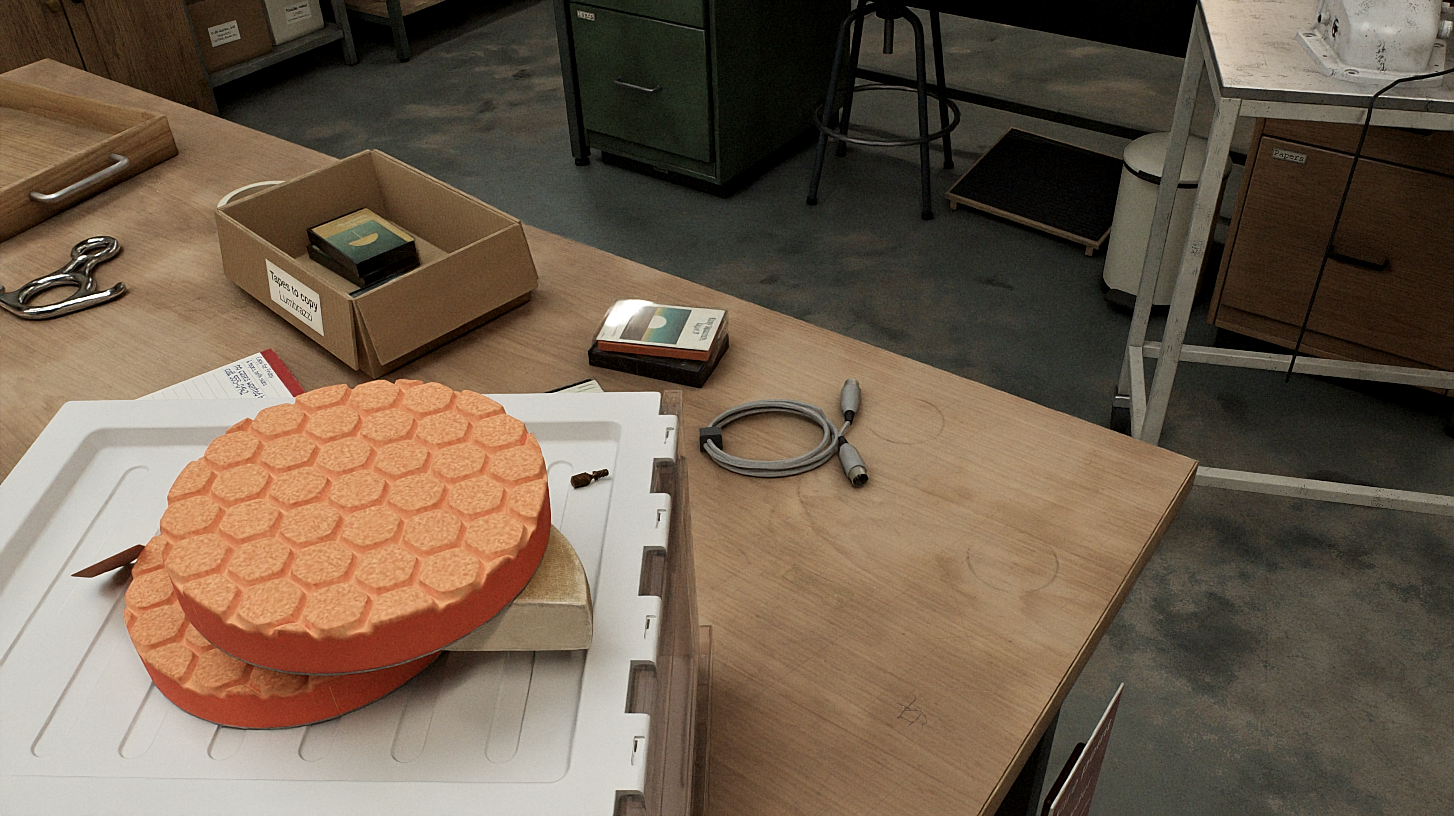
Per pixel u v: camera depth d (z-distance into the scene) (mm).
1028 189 2849
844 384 978
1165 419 2213
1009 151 2963
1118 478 884
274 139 1476
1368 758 1588
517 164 3252
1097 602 784
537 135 3408
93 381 1050
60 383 1050
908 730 707
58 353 1091
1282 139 2047
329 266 1196
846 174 3114
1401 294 2052
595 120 3085
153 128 1410
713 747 703
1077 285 2615
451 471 461
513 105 3601
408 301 1012
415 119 3548
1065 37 3888
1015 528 845
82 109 1495
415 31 4214
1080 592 792
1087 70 3644
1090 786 821
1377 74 1408
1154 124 3298
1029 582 802
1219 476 1774
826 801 669
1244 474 1775
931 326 2505
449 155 3322
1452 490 2017
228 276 1155
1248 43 1531
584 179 3156
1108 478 885
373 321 993
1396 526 1952
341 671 407
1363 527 1954
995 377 2345
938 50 2884
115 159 1363
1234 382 2299
